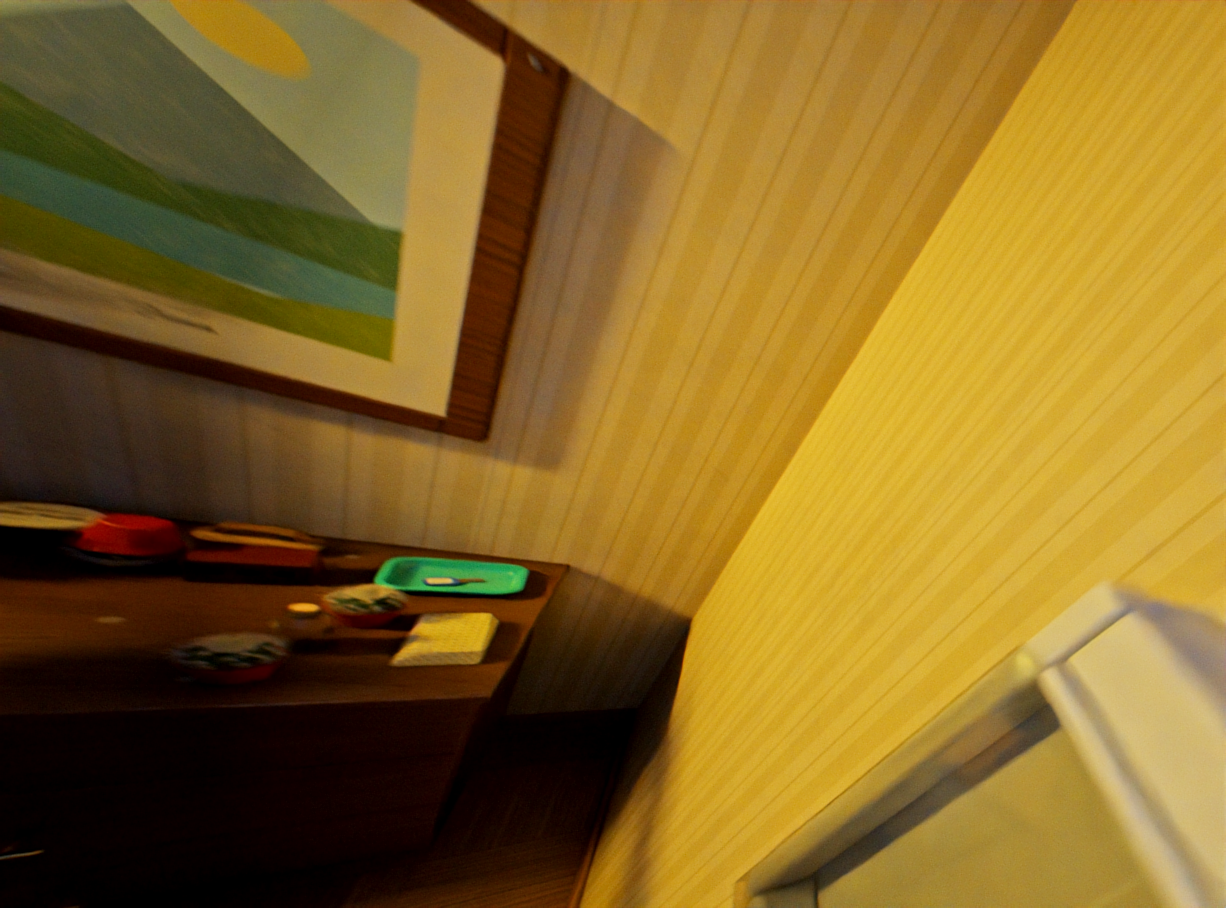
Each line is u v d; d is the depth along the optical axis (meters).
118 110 0.353
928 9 0.483
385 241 0.453
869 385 0.614
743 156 0.512
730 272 0.586
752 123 0.495
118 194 0.379
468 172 0.441
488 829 0.909
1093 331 0.279
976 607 0.270
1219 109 0.262
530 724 1.082
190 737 0.477
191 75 0.354
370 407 0.537
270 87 0.370
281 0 0.346
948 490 0.346
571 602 0.877
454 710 0.592
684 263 0.562
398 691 0.540
